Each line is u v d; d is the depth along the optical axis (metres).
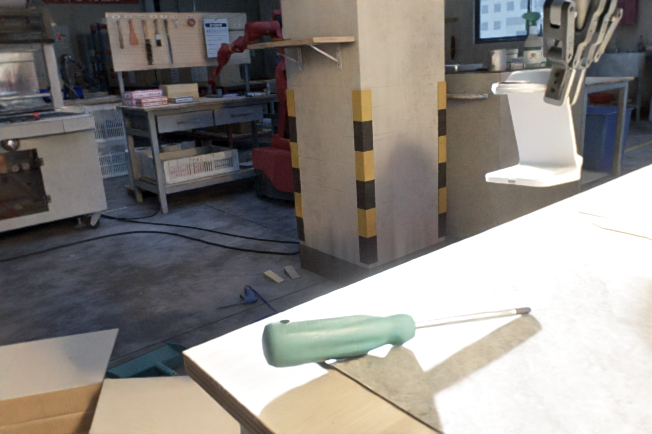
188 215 3.755
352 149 2.186
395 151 2.250
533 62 2.472
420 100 2.292
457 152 2.501
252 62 14.062
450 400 0.305
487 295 0.433
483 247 0.544
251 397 0.322
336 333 0.337
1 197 3.759
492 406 0.298
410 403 0.305
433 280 0.468
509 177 0.561
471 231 2.538
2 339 2.123
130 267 2.826
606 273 0.460
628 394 0.300
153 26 4.049
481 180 2.430
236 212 3.757
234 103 4.016
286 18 2.336
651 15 6.988
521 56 8.548
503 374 0.326
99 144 5.149
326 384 0.330
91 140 3.412
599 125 3.274
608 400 0.296
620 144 3.135
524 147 0.616
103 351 1.344
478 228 2.502
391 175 2.261
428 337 0.375
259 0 13.814
